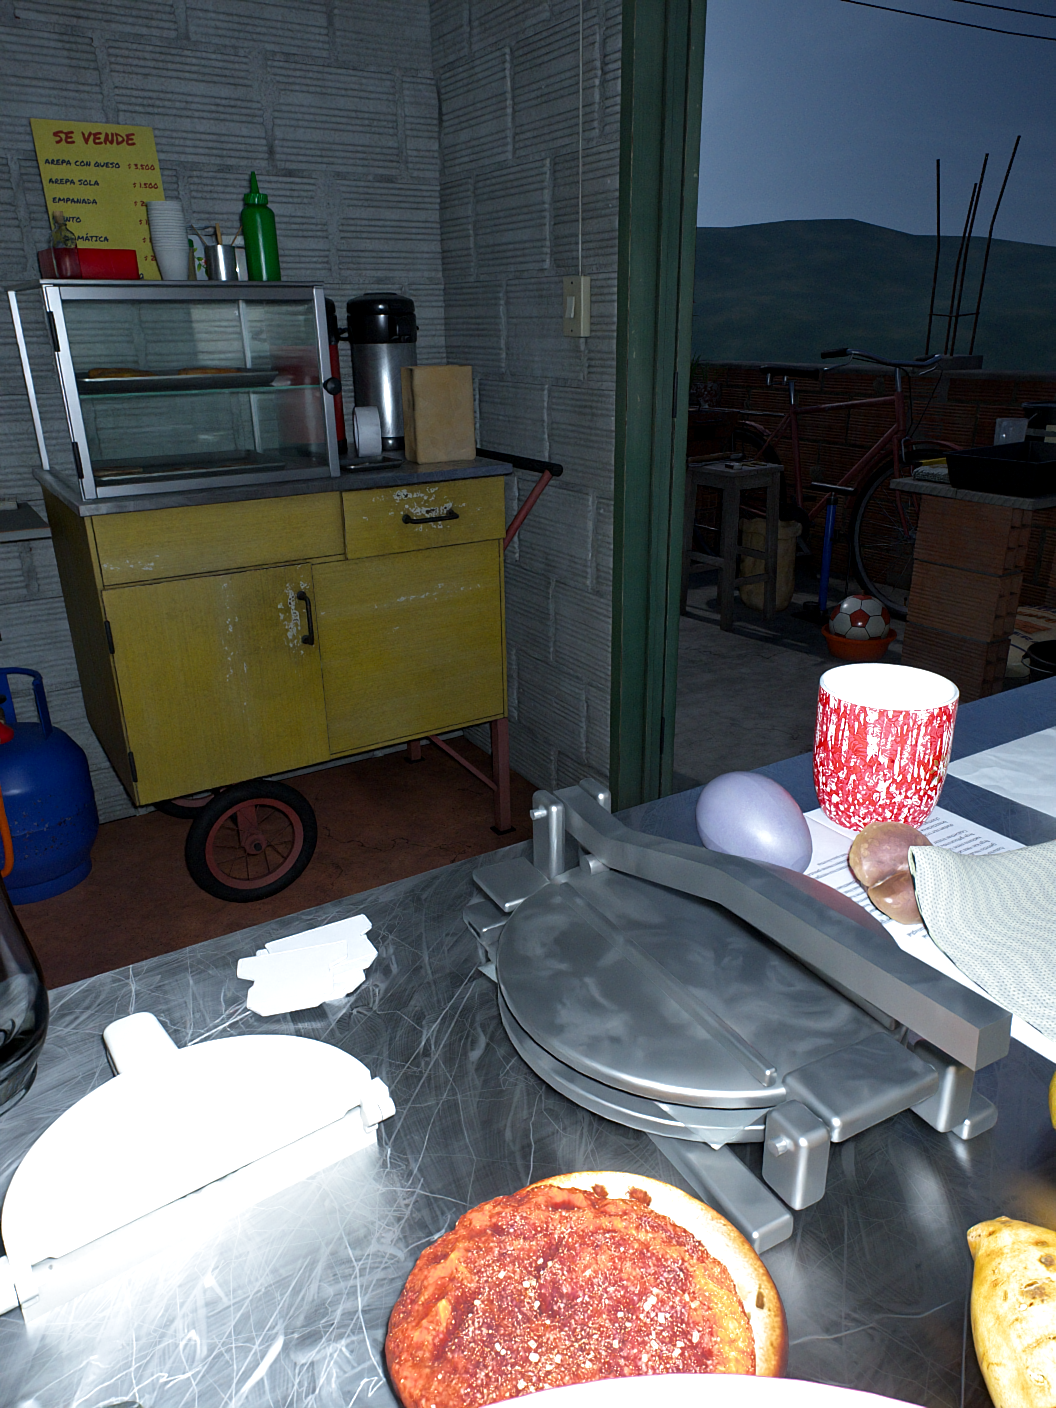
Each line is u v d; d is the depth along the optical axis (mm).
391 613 2093
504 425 2429
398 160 2405
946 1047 336
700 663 3601
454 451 2135
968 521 3062
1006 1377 292
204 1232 376
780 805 576
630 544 2122
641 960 449
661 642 2254
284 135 2255
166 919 2109
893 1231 372
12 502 2113
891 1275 355
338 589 2014
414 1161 405
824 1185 368
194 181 2191
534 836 561
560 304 2132
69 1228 344
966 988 343
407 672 2156
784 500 4507
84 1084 449
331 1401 317
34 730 2179
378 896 589
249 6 2147
